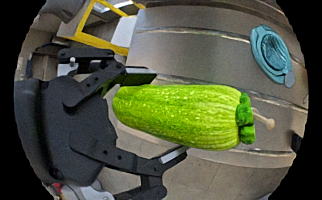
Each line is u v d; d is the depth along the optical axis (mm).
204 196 1002
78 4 428
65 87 75
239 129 69
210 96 76
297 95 139
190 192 1068
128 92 143
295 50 131
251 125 61
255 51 175
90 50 104
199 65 237
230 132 64
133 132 299
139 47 290
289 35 134
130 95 137
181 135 86
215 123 68
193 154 242
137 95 129
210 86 85
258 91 190
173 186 1146
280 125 163
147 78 140
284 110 160
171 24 258
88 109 80
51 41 1638
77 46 1840
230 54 211
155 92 115
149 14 280
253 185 778
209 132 70
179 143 95
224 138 67
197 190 1038
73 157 57
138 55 291
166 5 263
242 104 63
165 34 264
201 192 1019
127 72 118
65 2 357
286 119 156
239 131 70
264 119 119
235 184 877
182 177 1109
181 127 84
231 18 203
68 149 58
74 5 414
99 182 1686
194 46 239
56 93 69
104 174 1592
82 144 59
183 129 83
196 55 239
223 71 218
